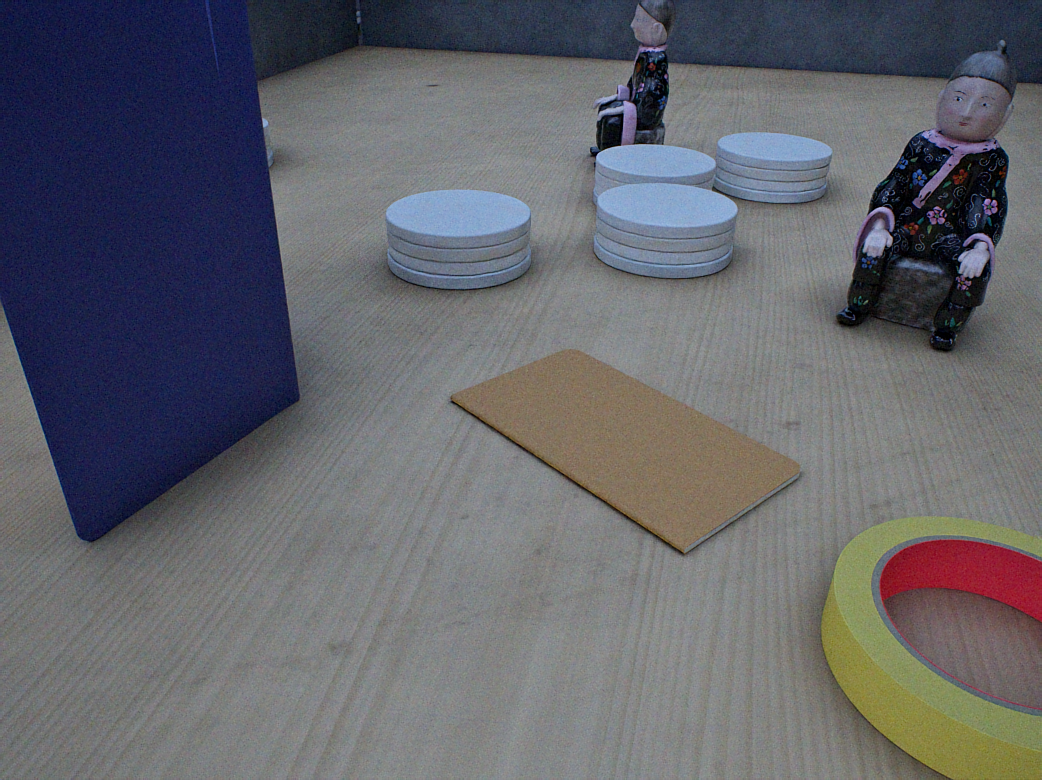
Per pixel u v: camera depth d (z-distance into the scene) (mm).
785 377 466
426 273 561
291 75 1229
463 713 269
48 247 289
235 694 274
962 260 474
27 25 264
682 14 1349
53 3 270
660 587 321
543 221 686
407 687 278
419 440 405
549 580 323
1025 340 511
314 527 348
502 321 521
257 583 319
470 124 979
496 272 565
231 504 360
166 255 336
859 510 364
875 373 471
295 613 306
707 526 347
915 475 387
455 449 399
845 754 259
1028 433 420
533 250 629
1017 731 239
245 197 367
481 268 558
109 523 342
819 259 623
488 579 323
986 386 461
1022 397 451
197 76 328
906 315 522
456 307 538
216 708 270
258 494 366
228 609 307
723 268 601
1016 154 902
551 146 897
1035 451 406
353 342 493
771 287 575
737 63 1366
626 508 357
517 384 446
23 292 285
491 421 415
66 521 348
